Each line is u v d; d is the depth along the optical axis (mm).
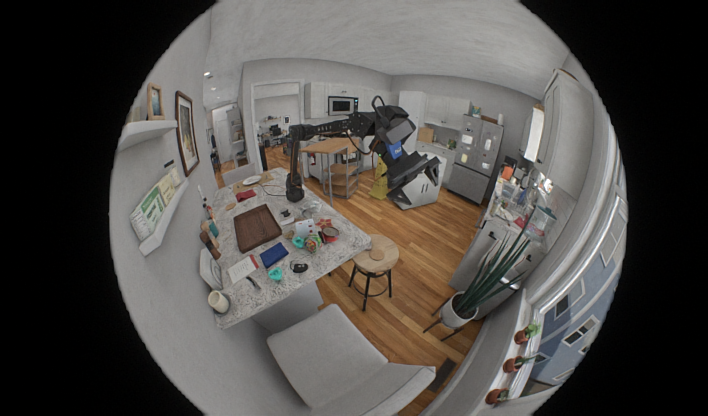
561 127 336
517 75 1070
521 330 472
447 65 2002
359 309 1296
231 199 1013
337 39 1420
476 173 2659
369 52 2001
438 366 813
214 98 2535
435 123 3243
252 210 873
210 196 942
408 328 1143
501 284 837
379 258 1041
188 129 472
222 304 352
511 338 465
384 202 2829
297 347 510
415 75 3187
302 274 580
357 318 1222
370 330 1132
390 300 1383
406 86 3544
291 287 525
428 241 2067
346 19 871
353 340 577
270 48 1232
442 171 2554
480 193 2737
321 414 200
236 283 482
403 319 1218
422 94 2932
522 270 840
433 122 3267
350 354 519
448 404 391
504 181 1813
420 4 472
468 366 674
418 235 2161
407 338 1065
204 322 243
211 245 516
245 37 645
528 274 796
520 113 1858
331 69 2558
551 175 521
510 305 823
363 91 3087
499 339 623
